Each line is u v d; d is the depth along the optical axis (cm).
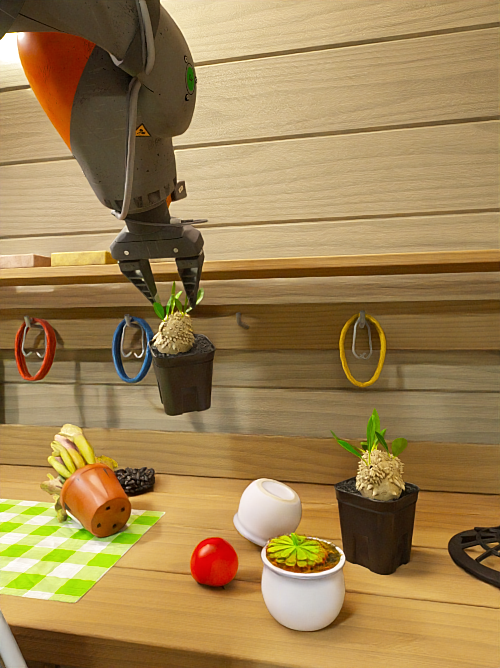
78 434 78.0
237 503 83.3
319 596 47.1
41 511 80.2
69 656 48.8
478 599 53.7
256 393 100.1
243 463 95.7
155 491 90.0
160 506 82.3
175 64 43.8
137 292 105.4
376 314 89.5
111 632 48.4
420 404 93.2
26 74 46.6
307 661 44.0
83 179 107.5
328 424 97.1
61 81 44.2
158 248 59.9
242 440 95.7
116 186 51.6
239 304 95.3
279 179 98.0
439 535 70.0
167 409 69.9
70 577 59.0
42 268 89.8
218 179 100.8
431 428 92.8
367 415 95.4
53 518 77.2
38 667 50.4
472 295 90.7
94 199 107.1
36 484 94.4
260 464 95.0
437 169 91.5
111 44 38.6
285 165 97.7
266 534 64.1
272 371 99.3
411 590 55.6
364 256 77.2
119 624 49.7
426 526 73.2
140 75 41.5
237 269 81.8
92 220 107.3
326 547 53.0
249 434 96.3
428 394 93.0
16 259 92.3
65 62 43.3
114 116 45.6
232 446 96.1
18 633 50.0
